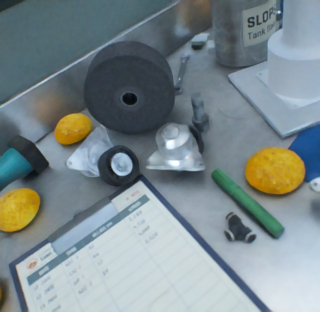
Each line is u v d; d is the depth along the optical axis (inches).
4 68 21.50
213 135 19.93
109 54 18.15
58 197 19.44
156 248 14.99
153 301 13.25
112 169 17.55
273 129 18.98
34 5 20.99
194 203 16.57
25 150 20.03
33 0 20.82
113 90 19.31
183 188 17.47
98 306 13.68
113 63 18.02
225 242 14.56
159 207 16.68
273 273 13.05
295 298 12.18
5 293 15.54
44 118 24.02
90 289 14.34
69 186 19.90
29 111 23.02
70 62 23.83
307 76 17.97
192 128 19.11
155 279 13.91
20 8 20.53
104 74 18.50
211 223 15.46
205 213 15.96
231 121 20.44
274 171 15.09
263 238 14.24
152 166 17.46
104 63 17.99
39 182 20.90
